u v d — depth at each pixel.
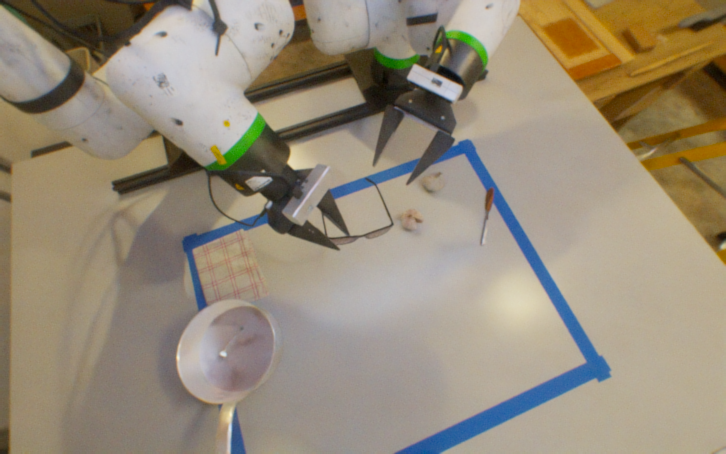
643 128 1.900
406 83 0.848
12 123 0.982
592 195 0.786
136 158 0.829
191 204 0.781
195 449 0.598
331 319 0.682
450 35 0.497
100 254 0.735
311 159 0.826
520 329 0.673
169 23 0.288
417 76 0.471
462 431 0.607
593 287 0.705
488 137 0.849
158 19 0.292
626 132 1.890
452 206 0.777
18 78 0.435
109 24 2.027
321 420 0.614
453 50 0.491
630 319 0.680
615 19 1.212
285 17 0.350
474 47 0.488
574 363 0.649
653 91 1.281
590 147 0.837
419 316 0.683
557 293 0.700
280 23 0.348
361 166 0.818
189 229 0.757
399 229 0.755
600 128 0.859
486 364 0.649
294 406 0.623
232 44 0.314
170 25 0.288
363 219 0.765
